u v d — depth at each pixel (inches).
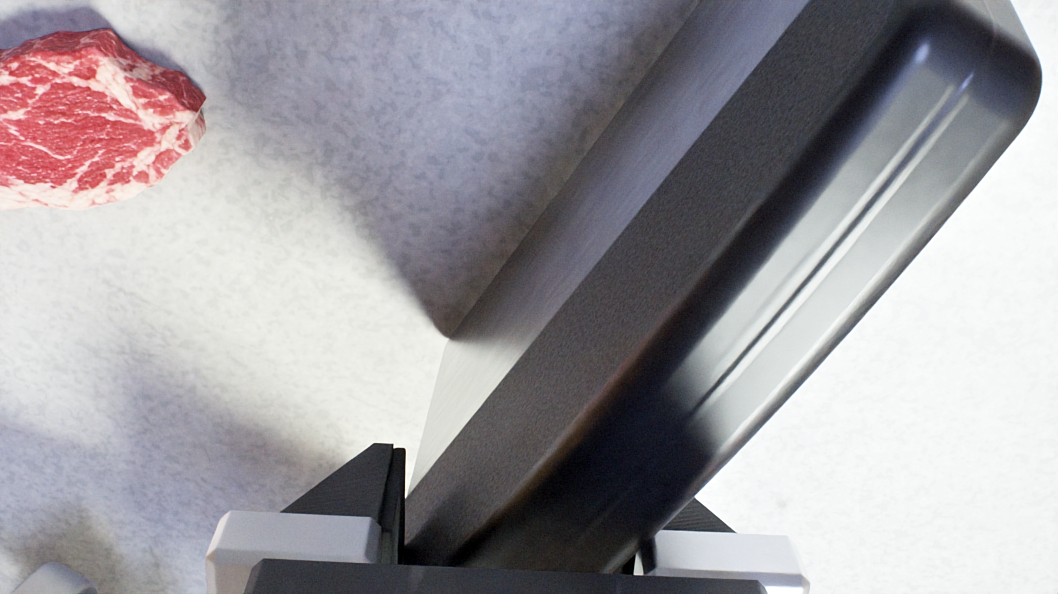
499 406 7.42
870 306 5.40
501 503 6.47
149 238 11.40
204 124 10.41
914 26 4.78
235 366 12.33
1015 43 4.92
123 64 9.88
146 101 9.98
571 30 9.53
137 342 12.29
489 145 10.30
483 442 7.36
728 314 5.41
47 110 10.14
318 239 11.16
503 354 9.49
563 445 6.06
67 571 12.73
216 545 6.12
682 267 5.68
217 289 11.70
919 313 10.85
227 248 11.36
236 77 10.18
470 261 11.11
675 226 6.05
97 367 12.60
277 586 5.54
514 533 6.39
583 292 6.96
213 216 11.14
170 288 11.77
